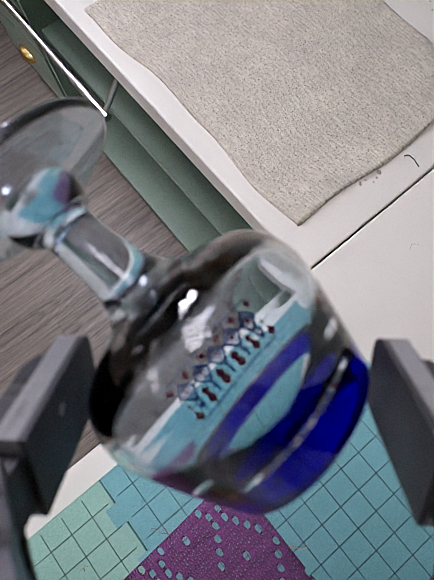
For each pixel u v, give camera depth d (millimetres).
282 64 592
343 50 596
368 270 513
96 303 1436
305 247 522
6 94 1673
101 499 433
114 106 1056
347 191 542
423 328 492
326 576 410
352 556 415
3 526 61
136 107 1054
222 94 580
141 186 1432
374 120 565
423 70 584
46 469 85
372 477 433
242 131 563
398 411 93
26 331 1415
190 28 612
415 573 410
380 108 569
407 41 597
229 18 616
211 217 970
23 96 1669
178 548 417
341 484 432
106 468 458
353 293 505
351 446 442
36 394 87
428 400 84
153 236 1498
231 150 555
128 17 619
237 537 418
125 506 430
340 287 508
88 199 1542
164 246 1487
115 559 418
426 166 549
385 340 103
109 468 458
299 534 421
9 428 79
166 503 431
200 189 990
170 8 623
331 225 529
